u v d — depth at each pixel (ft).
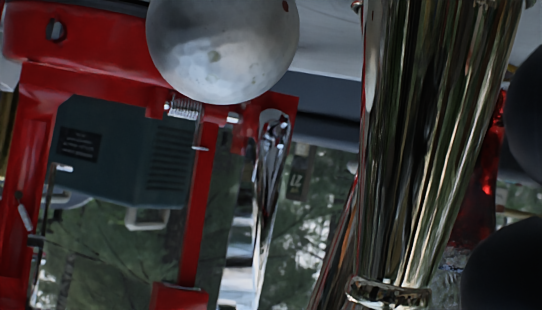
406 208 0.634
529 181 4.637
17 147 1.288
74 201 19.064
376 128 0.644
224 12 0.677
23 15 1.205
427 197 0.632
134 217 5.503
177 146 5.750
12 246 1.300
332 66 1.584
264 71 0.709
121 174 5.415
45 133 1.302
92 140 5.515
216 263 50.257
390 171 0.636
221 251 48.230
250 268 1.424
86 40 1.178
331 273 0.854
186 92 0.728
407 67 0.623
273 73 0.720
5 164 6.504
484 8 0.611
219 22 0.677
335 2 0.932
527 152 0.218
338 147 5.273
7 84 1.907
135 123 5.399
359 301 0.652
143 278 45.092
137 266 41.901
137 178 5.373
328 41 1.258
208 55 0.686
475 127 0.635
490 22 0.616
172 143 5.668
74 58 1.182
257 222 1.423
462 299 0.266
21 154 1.296
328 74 1.723
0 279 1.292
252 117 1.350
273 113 1.418
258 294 1.432
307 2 0.967
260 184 1.419
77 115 5.576
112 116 5.469
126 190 5.394
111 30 1.181
